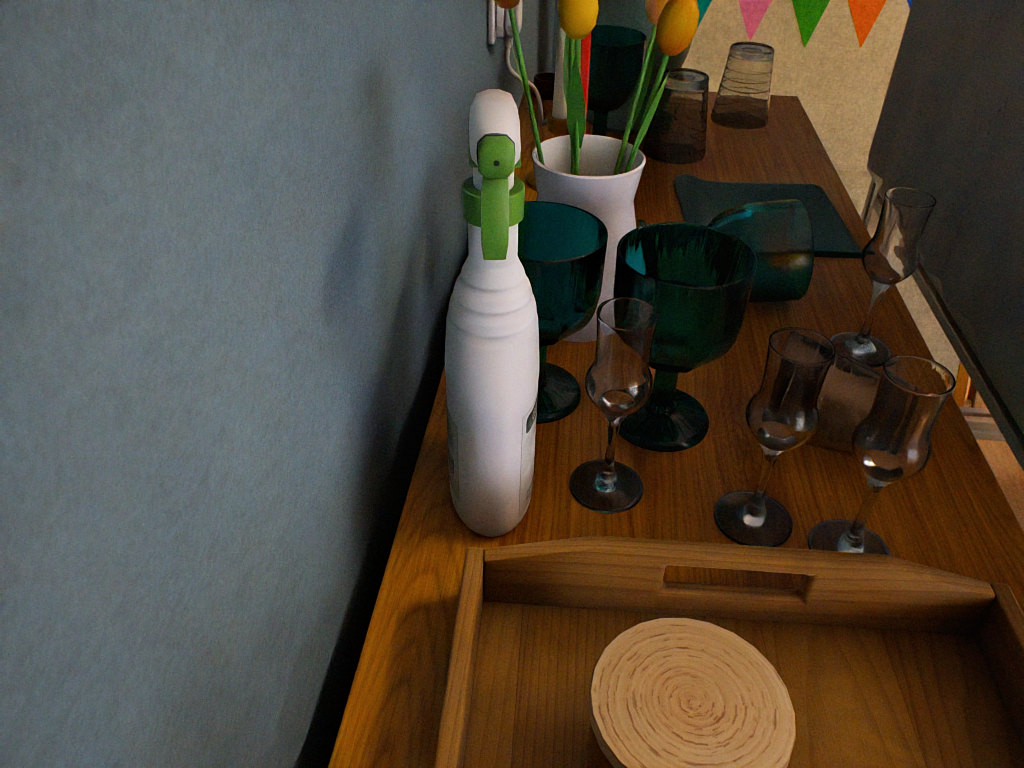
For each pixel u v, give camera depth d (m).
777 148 1.109
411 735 0.437
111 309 0.235
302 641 0.442
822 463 0.613
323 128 0.408
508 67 1.031
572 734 0.430
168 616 0.285
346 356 0.483
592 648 0.471
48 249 0.205
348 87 0.444
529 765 0.416
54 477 0.215
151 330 0.258
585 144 0.707
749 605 0.481
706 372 0.701
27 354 0.200
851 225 0.929
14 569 0.202
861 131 1.751
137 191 0.243
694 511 0.571
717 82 1.754
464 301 0.473
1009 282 0.861
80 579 0.230
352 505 0.525
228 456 0.325
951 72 1.055
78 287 0.218
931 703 0.448
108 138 0.227
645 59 0.658
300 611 0.434
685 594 0.481
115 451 0.243
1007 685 0.447
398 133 0.568
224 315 0.311
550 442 0.625
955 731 0.436
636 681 0.346
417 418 0.727
